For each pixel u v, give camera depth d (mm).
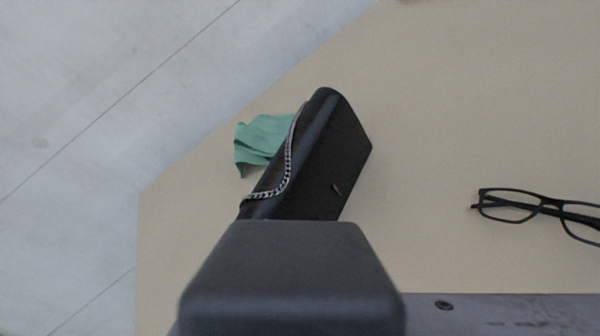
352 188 479
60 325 1147
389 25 711
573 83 398
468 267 336
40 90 731
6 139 759
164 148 926
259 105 801
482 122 434
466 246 349
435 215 390
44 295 1045
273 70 922
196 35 801
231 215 595
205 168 751
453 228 369
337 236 62
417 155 458
